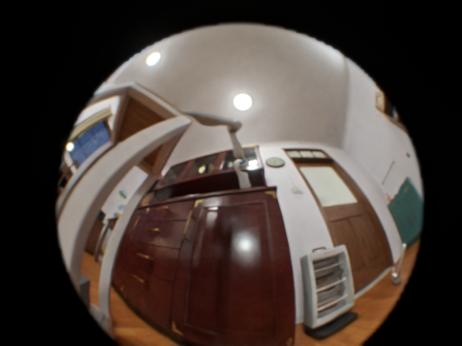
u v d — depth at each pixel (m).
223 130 1.821
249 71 0.831
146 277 0.351
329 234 0.730
